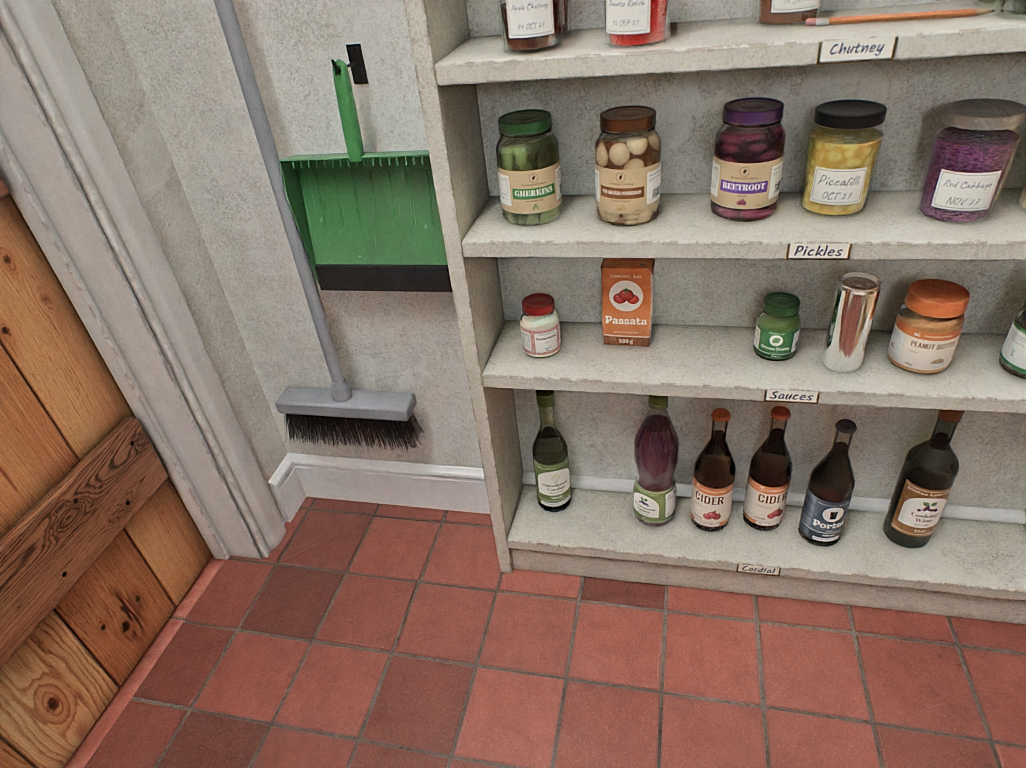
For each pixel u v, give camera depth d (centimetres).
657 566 123.9
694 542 121.6
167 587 130.0
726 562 117.7
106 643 116.2
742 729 104.3
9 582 95.8
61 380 105.0
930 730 101.8
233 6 88.7
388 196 102.0
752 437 120.5
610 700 110.0
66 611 108.0
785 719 104.8
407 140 100.4
